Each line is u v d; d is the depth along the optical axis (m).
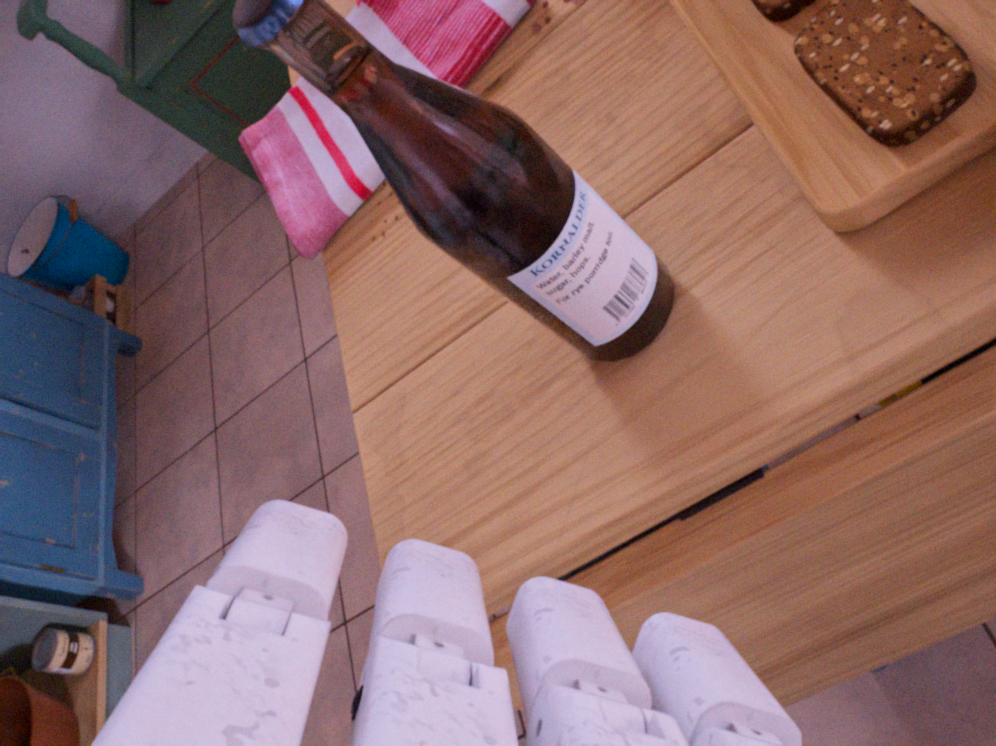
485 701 0.083
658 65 0.469
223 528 1.804
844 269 0.361
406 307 0.526
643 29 0.487
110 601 1.964
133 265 2.525
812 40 0.381
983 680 0.906
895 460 0.348
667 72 0.463
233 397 1.957
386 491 0.479
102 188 2.522
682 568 0.386
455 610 0.103
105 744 0.061
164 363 2.206
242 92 1.904
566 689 0.094
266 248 2.104
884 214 0.356
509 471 0.431
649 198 0.441
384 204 0.578
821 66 0.373
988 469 0.377
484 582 0.416
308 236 0.588
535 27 0.547
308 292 1.926
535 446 0.427
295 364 1.857
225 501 1.834
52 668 1.693
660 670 0.118
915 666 0.949
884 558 0.440
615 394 0.409
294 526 0.113
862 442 0.358
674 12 0.477
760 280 0.383
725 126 0.426
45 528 1.772
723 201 0.411
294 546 0.106
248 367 1.964
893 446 0.350
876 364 0.338
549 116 0.509
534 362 0.447
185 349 2.166
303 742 1.454
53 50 2.172
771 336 0.370
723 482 0.381
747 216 0.400
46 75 2.218
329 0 0.734
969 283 0.328
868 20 0.366
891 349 0.337
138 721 0.064
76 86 2.261
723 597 0.424
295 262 2.002
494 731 0.078
